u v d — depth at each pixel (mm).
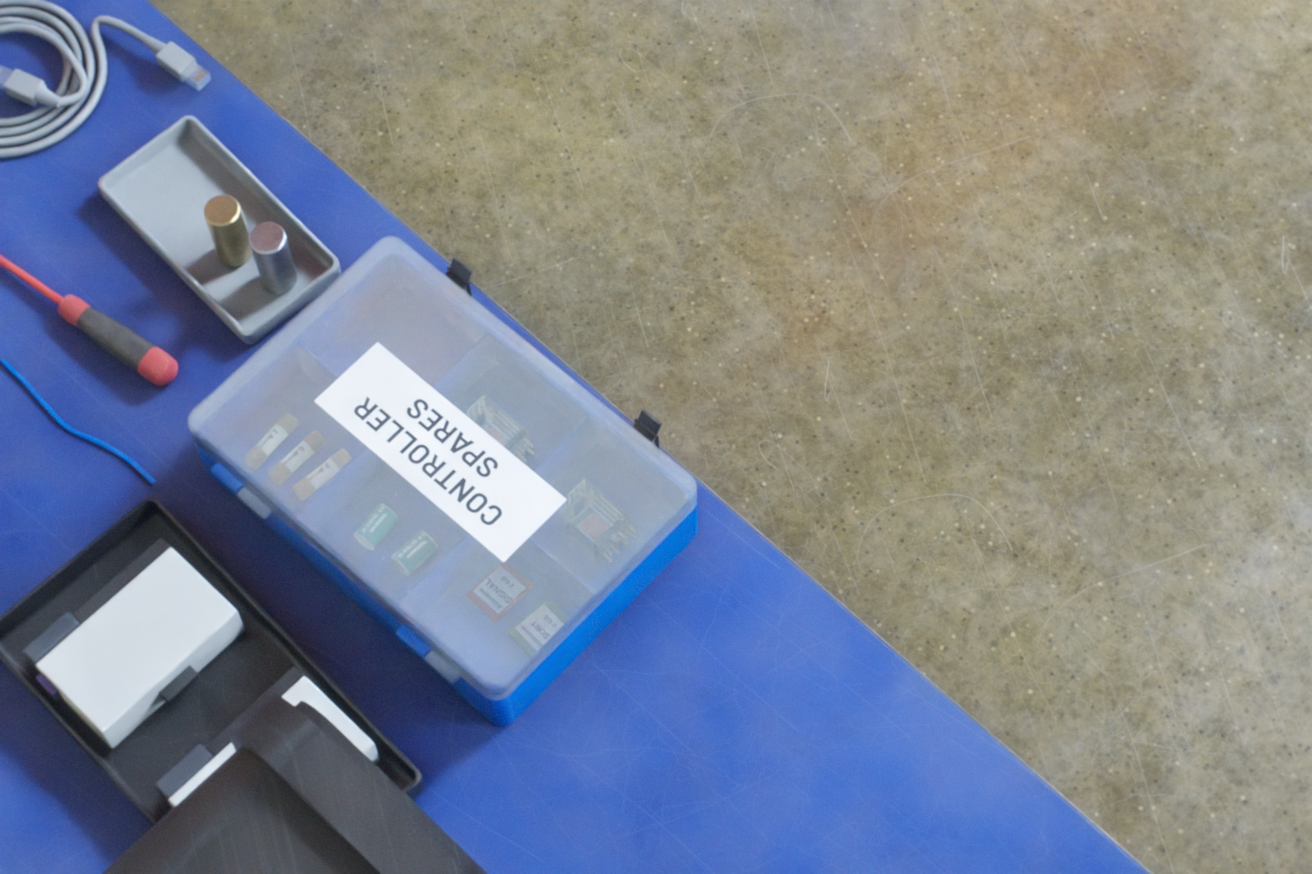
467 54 2616
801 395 2444
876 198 2535
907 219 2525
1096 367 2451
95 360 1620
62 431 1599
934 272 2499
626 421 1594
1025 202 2530
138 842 992
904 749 1500
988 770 1493
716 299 2490
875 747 1501
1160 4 2628
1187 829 2256
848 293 2491
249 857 975
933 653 2330
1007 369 2452
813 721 1508
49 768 1506
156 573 1520
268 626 1532
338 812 976
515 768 1500
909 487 2401
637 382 2453
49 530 1571
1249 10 2622
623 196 2542
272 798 985
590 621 1505
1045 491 2397
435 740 1508
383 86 2602
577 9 2638
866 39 2616
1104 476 2403
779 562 1552
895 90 2589
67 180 1676
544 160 2561
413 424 1526
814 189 2541
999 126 2568
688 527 1537
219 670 1526
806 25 2624
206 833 980
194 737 1509
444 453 1518
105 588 1517
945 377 2450
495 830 1484
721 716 1511
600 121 2579
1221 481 2398
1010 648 2331
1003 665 2324
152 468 1587
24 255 1653
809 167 2552
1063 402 2436
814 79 2596
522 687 1485
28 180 1677
